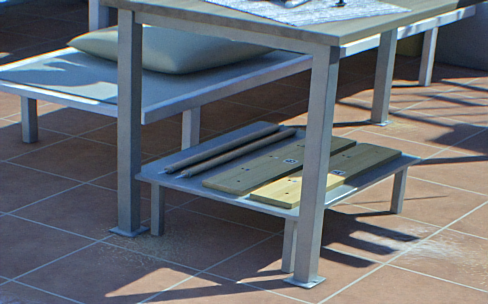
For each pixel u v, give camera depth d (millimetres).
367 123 3957
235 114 3983
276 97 4173
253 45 3522
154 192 2995
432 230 3178
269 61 3590
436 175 3548
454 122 4012
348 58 4683
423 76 4346
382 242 3094
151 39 3411
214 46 3419
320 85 2537
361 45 3856
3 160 3520
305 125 3909
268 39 2553
